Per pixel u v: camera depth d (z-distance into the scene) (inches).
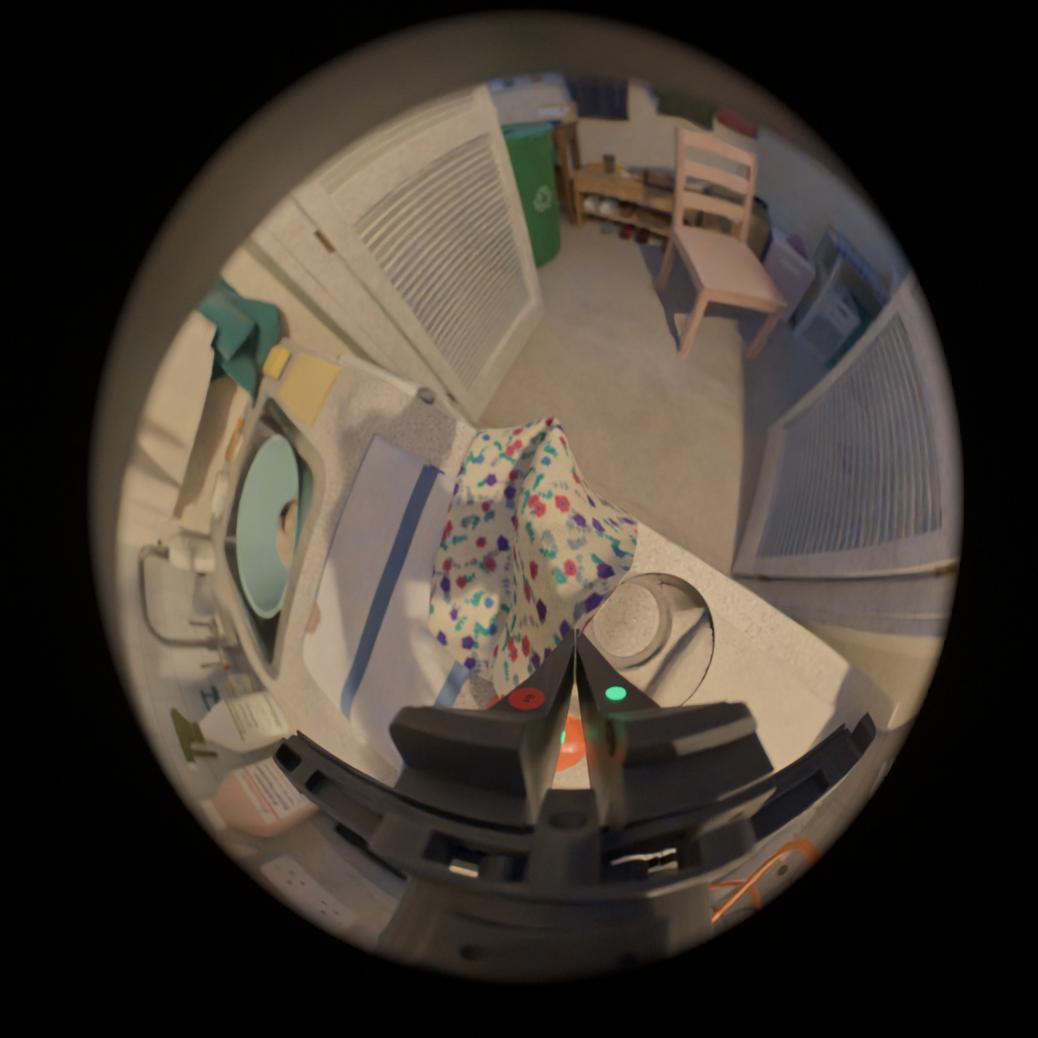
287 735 9.55
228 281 9.35
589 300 51.72
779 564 23.91
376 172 11.82
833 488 16.75
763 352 41.19
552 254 54.66
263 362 17.29
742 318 43.53
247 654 11.92
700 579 7.76
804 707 4.92
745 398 40.87
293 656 10.65
